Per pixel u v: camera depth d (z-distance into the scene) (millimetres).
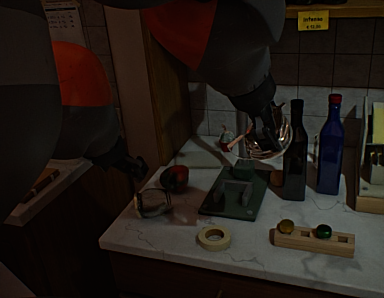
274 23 464
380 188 1012
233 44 478
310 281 842
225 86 563
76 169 1346
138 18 1389
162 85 1225
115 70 1512
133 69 1485
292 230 916
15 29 177
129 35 1428
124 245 980
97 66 588
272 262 888
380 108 1123
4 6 172
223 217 1041
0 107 168
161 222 1045
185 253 934
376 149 1036
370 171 1037
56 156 590
